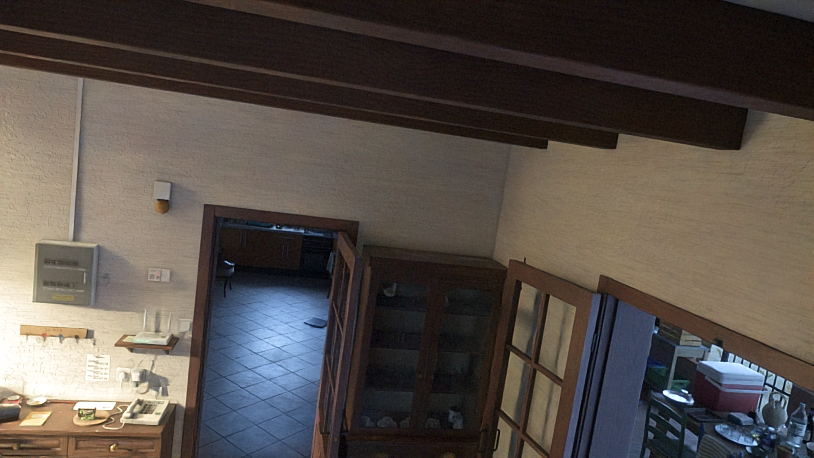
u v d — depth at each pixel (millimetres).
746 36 840
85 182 3016
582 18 780
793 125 1486
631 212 2161
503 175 3526
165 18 1274
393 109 2092
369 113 2745
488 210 3541
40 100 2910
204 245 3187
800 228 1431
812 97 882
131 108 3008
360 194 3349
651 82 852
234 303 7981
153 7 1265
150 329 3208
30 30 1236
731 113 1631
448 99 1444
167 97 3038
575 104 1522
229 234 9732
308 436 4588
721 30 829
